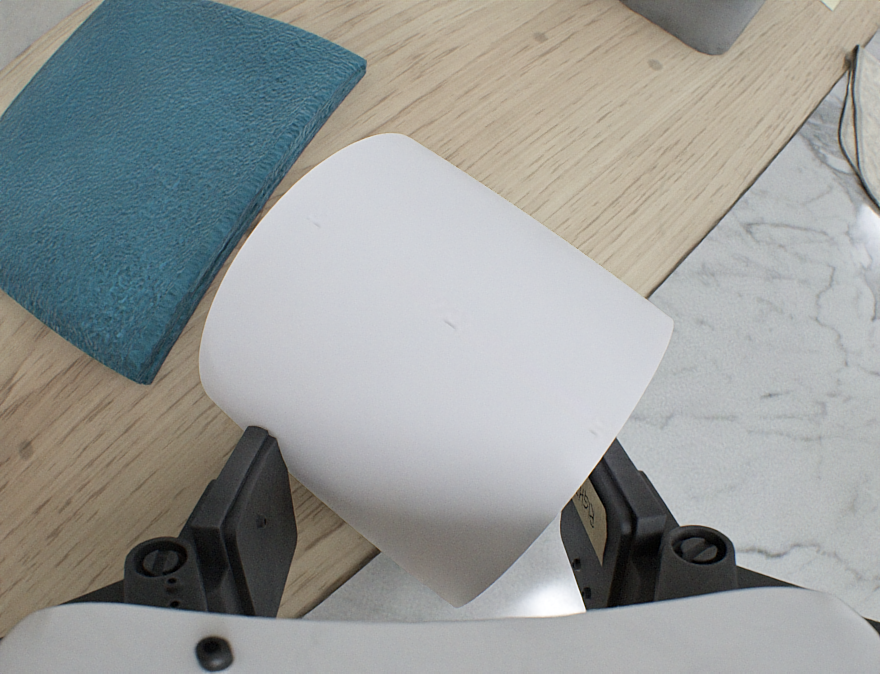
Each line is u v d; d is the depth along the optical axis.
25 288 0.171
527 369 0.097
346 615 0.159
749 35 0.249
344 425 0.102
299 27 0.228
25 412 0.171
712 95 0.231
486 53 0.228
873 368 0.193
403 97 0.218
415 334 0.099
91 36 0.208
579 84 0.226
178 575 0.073
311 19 0.230
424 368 0.098
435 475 0.098
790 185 0.216
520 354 0.098
